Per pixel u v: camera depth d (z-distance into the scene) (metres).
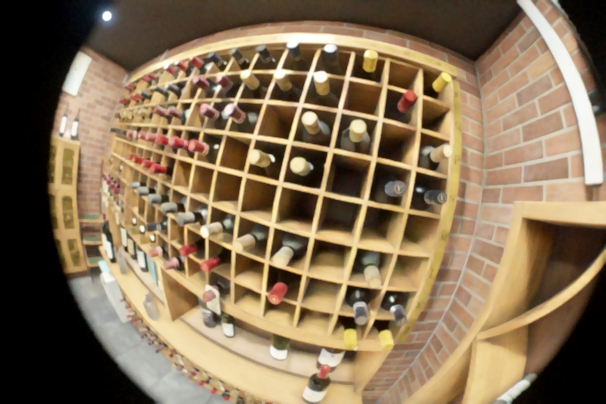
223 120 0.443
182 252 0.352
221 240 0.419
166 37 0.650
